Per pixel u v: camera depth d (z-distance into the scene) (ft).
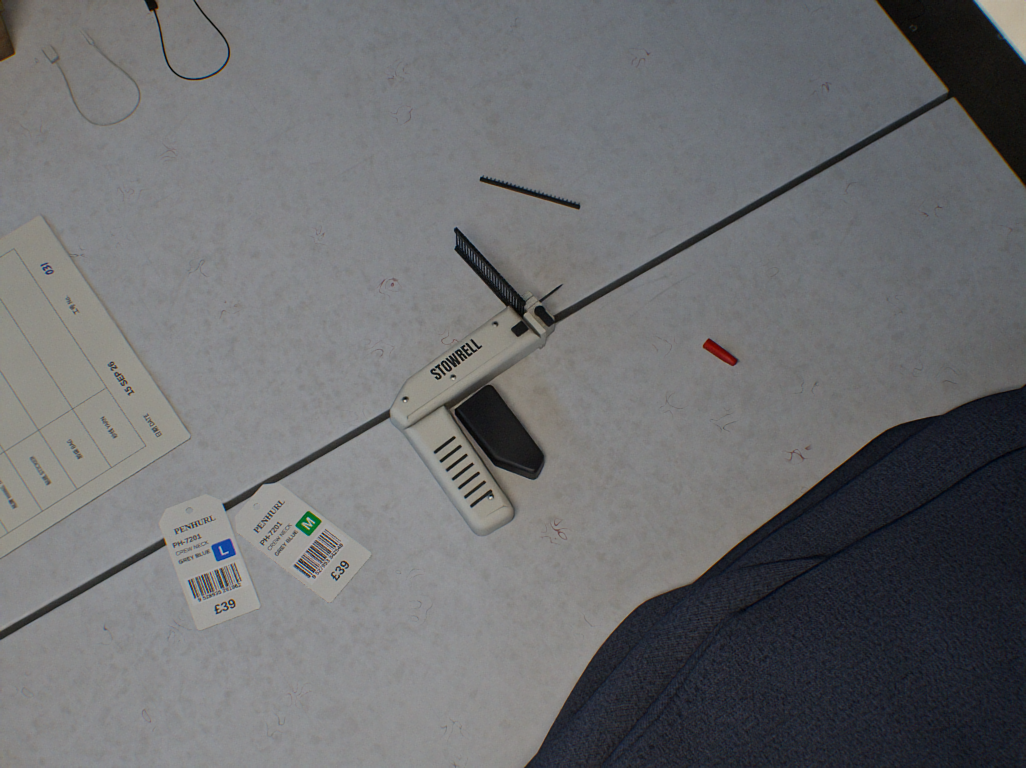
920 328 5.291
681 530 5.097
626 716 4.602
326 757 4.895
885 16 5.631
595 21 5.626
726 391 5.230
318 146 5.490
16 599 5.039
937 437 5.018
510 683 4.959
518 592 5.042
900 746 4.575
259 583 5.053
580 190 5.438
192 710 4.937
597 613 5.022
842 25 5.620
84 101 5.546
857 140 5.491
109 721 4.928
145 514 5.119
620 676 4.651
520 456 5.098
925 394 5.224
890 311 5.308
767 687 4.604
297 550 5.081
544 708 4.936
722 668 4.604
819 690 4.619
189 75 5.573
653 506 5.120
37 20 5.642
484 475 5.068
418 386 5.146
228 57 5.587
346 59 5.587
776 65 5.574
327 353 5.274
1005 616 4.711
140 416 5.206
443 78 5.563
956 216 5.407
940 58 9.013
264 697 4.949
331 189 5.443
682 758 4.506
